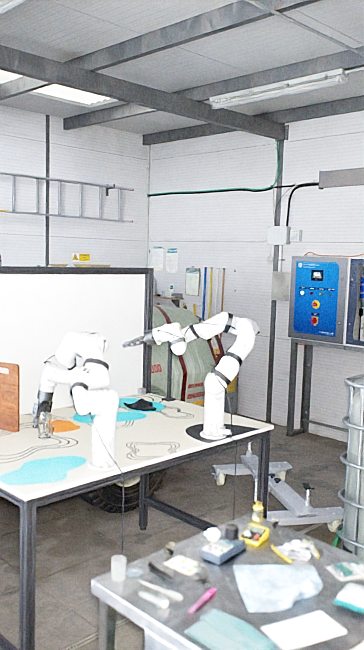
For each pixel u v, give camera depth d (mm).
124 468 2537
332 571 1900
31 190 6686
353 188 5824
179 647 1557
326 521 3917
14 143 6496
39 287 3312
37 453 2682
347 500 3128
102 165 7300
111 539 3835
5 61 4161
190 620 1625
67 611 3059
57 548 3700
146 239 7886
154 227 7806
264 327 6661
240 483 4846
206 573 1824
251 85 5007
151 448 2795
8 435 2932
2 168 6430
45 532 3906
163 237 7699
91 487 2438
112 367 3721
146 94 5023
